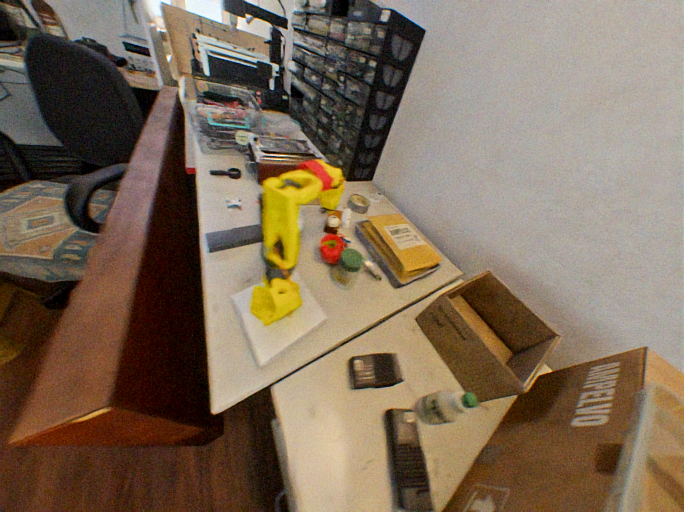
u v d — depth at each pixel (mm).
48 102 771
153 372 350
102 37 1294
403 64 702
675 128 337
